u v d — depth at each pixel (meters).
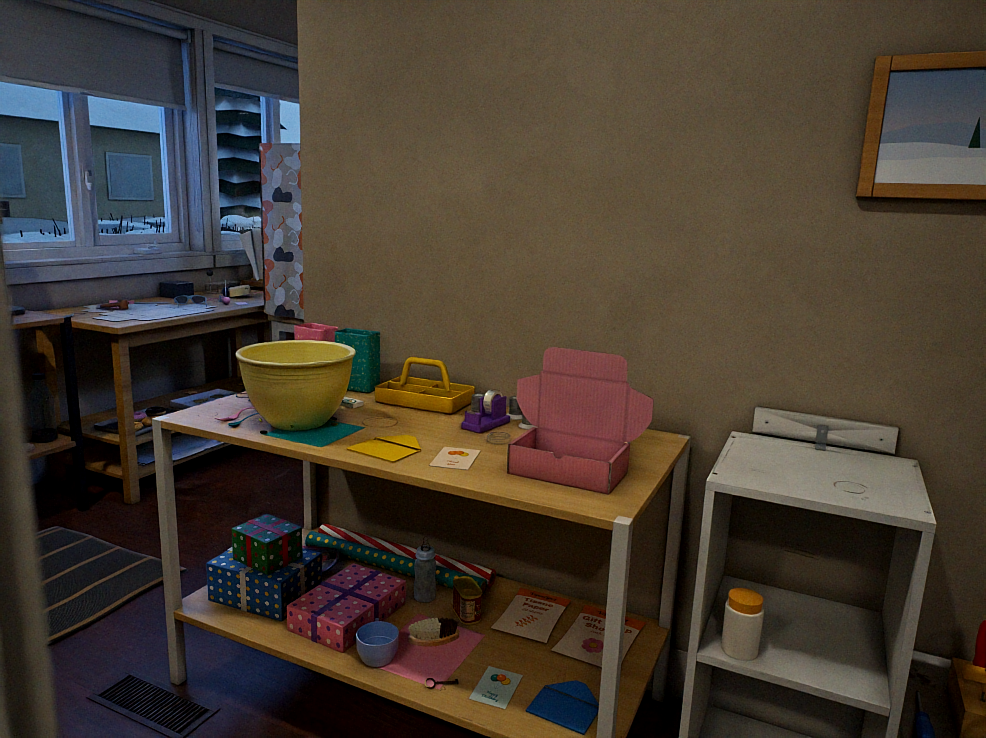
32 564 0.121
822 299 1.627
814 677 1.433
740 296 1.702
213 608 1.908
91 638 2.126
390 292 2.126
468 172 1.947
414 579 2.089
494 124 1.890
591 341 1.883
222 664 2.030
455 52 1.900
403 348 2.142
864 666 1.474
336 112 2.093
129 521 2.882
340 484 2.346
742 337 1.717
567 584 2.048
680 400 1.810
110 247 3.529
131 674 1.970
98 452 3.318
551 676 1.682
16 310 2.781
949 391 1.552
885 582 1.679
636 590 1.958
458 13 1.876
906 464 1.555
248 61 4.097
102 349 3.443
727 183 1.669
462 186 1.962
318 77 2.097
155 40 3.552
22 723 0.123
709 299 1.734
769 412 1.705
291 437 1.679
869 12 1.490
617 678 1.359
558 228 1.866
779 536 1.765
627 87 1.727
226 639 2.144
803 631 1.589
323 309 2.245
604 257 1.827
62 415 3.303
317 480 2.386
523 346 1.971
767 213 1.644
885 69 1.474
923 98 1.460
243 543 1.905
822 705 1.784
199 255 3.887
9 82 2.958
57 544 2.663
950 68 1.429
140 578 2.450
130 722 1.797
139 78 3.494
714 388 1.768
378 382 2.122
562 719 1.537
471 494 1.418
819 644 1.543
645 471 1.545
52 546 2.648
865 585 1.700
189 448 3.385
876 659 1.498
